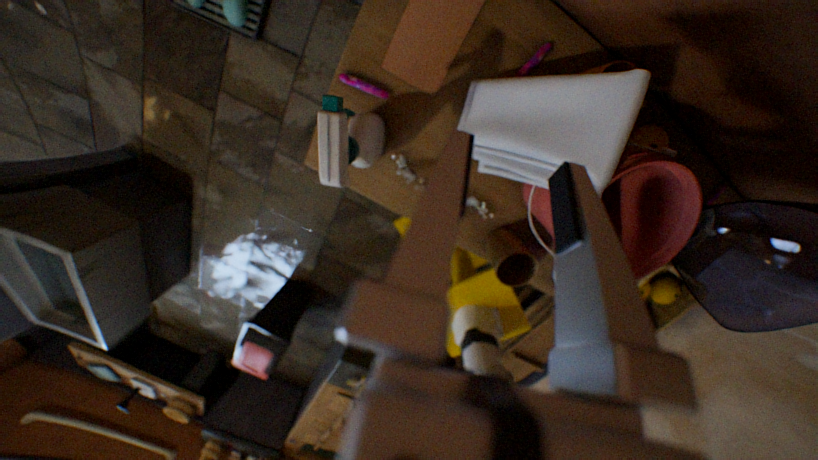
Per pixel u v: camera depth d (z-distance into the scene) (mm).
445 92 376
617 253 57
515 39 331
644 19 238
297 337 1916
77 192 920
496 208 470
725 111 275
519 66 349
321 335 1876
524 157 295
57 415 1480
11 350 1492
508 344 1156
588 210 64
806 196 310
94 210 908
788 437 483
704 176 404
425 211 57
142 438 1618
